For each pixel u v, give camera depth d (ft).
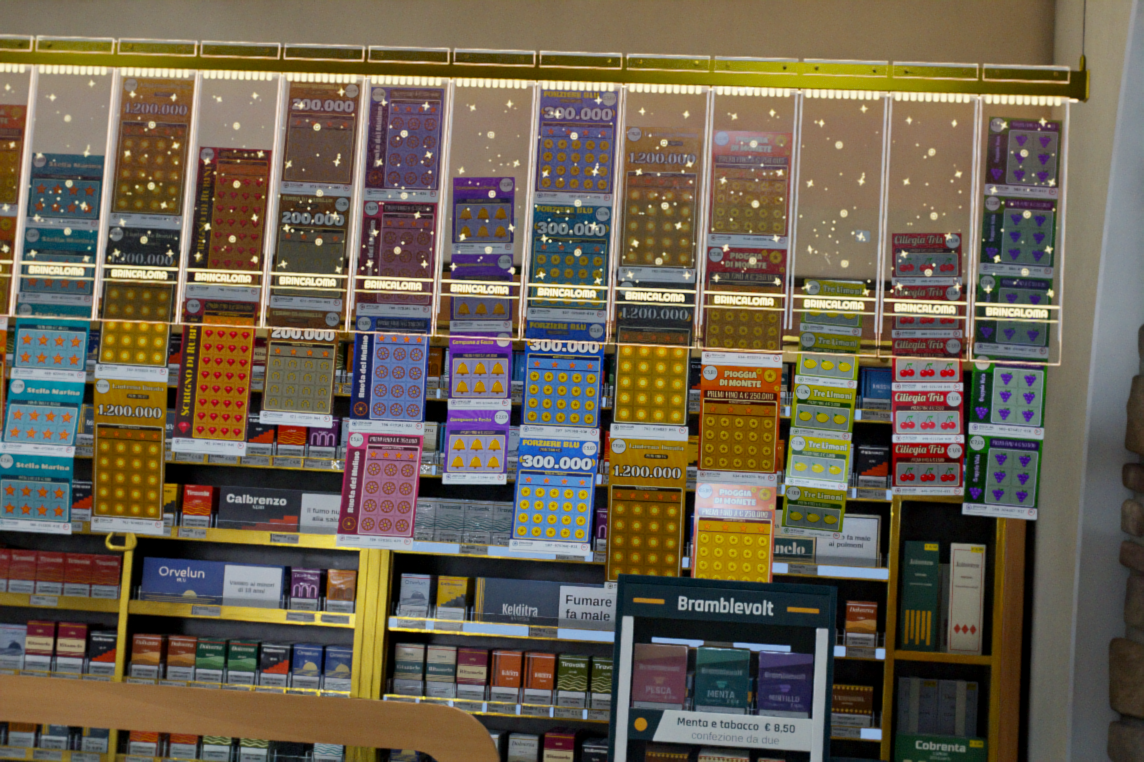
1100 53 9.802
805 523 7.846
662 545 7.883
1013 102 7.853
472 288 8.009
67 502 8.087
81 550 12.839
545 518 7.799
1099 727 9.784
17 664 12.169
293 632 12.629
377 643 11.700
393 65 8.136
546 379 7.950
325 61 8.170
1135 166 9.264
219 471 12.797
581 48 12.016
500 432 7.918
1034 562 11.410
